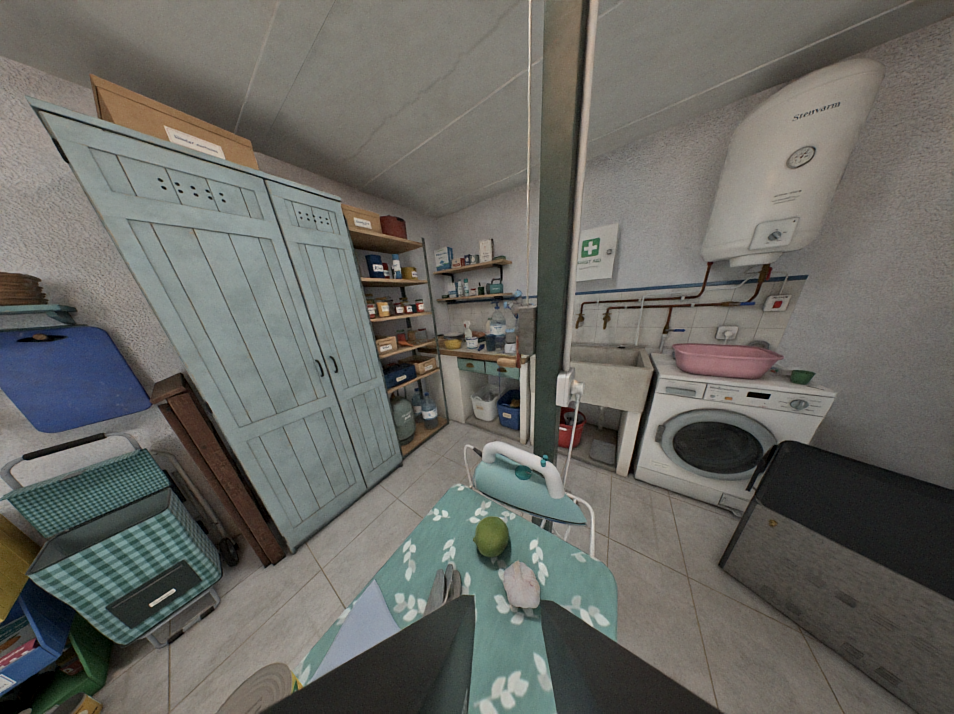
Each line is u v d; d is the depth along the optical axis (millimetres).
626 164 1433
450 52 808
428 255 2378
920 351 1062
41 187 791
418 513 1406
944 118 878
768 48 882
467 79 912
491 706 255
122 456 864
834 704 681
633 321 1673
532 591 324
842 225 1073
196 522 1151
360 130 1131
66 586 715
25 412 776
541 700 256
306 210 1059
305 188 1041
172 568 889
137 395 956
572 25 320
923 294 1013
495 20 725
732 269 1318
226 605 1028
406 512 1418
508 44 797
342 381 1306
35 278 741
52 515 779
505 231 2025
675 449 1291
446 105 1026
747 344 1372
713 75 980
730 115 1155
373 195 1795
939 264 972
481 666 283
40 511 762
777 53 905
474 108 1046
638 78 967
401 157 1363
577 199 399
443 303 2681
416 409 2322
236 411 944
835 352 1202
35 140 773
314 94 925
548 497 468
